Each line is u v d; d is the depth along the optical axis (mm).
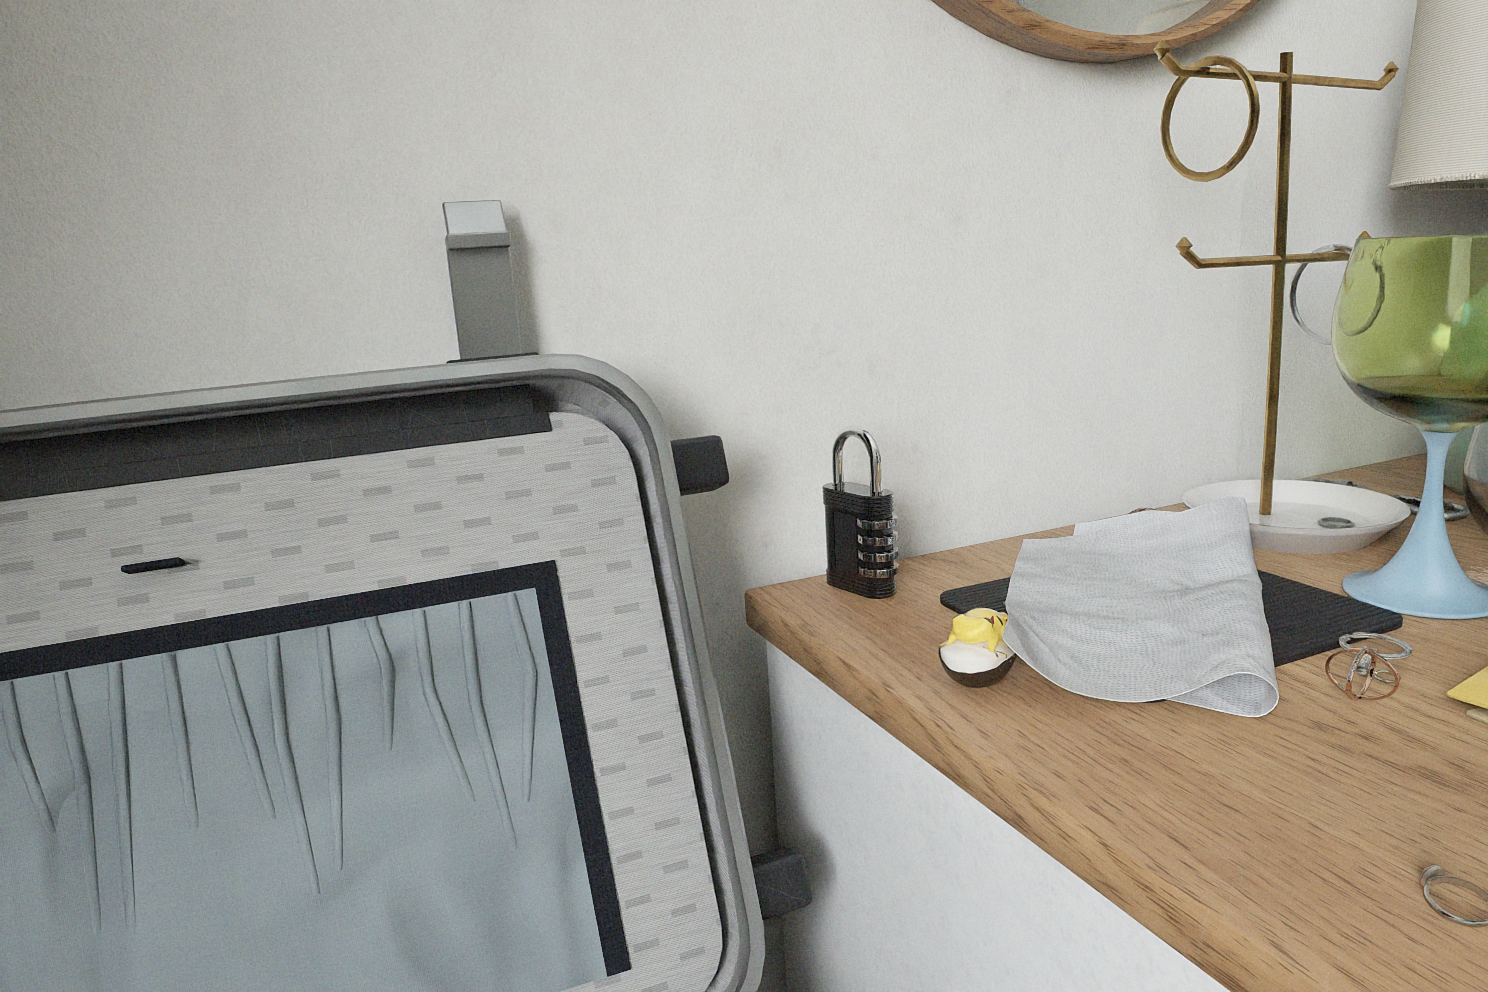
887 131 588
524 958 448
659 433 490
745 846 473
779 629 535
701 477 511
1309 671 417
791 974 634
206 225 454
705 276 560
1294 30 707
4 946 375
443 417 474
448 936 438
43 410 394
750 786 640
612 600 491
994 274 639
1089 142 650
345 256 482
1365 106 753
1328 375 792
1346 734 361
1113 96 651
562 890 459
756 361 583
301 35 455
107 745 401
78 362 444
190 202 450
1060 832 330
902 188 600
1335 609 477
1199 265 569
